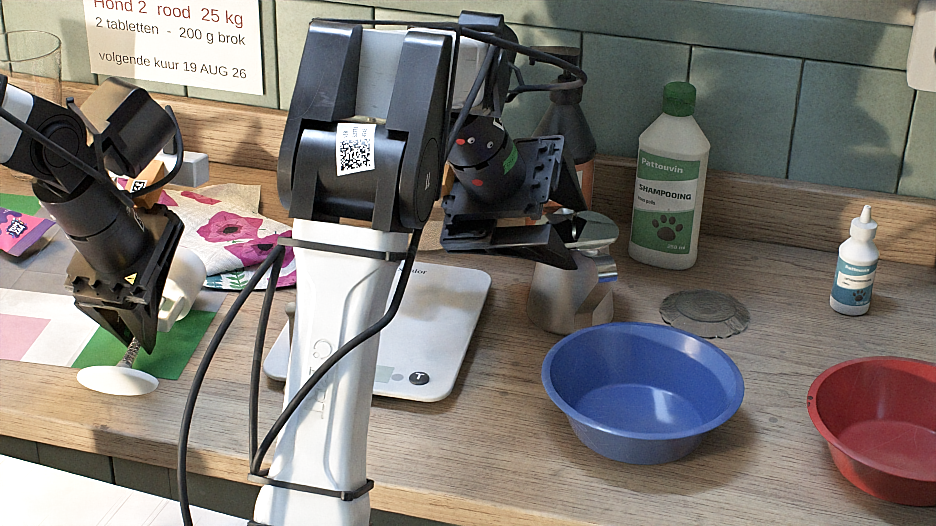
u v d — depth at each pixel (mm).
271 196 1554
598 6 1432
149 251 1204
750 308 1380
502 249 1276
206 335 1316
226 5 1535
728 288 1411
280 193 895
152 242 1209
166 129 1166
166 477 1220
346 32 904
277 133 1579
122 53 1598
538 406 1234
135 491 1159
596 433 1147
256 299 1372
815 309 1381
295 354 891
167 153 1248
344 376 884
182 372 1264
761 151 1464
